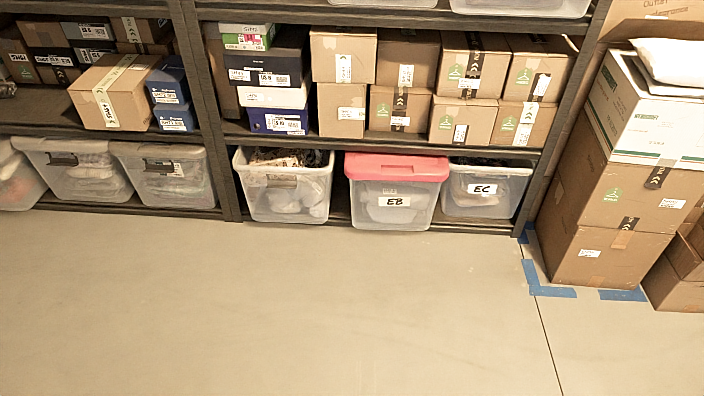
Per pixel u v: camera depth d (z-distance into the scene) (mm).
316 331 1518
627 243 1504
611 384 1397
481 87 1449
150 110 1608
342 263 1741
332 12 1292
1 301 1585
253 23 1355
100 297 1605
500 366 1435
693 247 1672
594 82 1465
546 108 1449
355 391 1367
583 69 1345
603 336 1522
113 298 1602
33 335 1489
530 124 1493
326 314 1568
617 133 1266
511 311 1590
